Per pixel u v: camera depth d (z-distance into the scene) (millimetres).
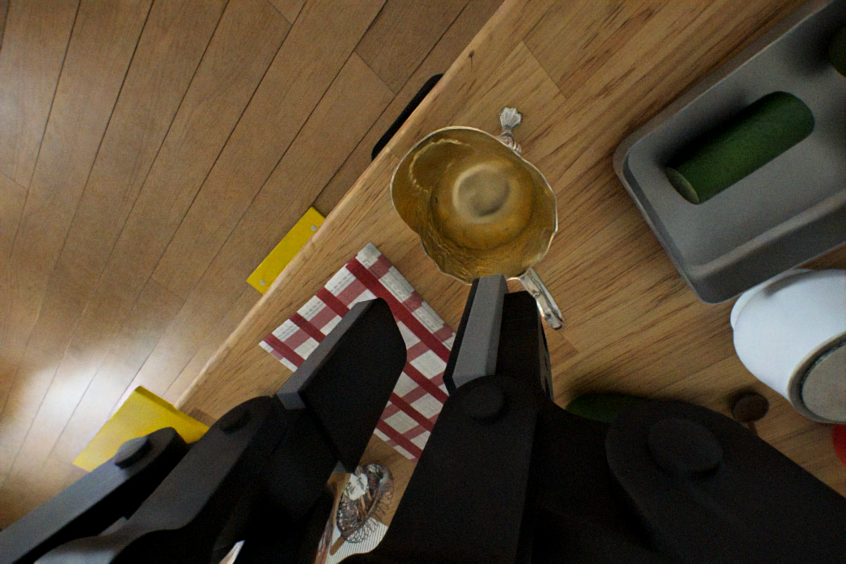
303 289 292
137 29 923
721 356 289
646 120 207
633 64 194
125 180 1146
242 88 973
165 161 1100
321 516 59
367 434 73
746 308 243
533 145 220
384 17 864
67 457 2087
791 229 227
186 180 1127
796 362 204
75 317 1486
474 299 69
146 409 552
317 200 1122
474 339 56
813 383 202
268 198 1133
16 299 1462
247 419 54
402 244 263
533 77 201
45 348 1604
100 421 1865
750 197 222
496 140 129
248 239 1218
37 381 1735
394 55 902
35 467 2185
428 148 135
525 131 216
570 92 204
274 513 55
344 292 286
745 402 310
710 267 247
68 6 911
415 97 310
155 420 565
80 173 1147
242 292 1338
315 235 267
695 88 188
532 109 210
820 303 204
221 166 1093
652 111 205
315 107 984
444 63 902
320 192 1108
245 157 1072
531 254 176
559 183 230
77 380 1704
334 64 924
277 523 56
